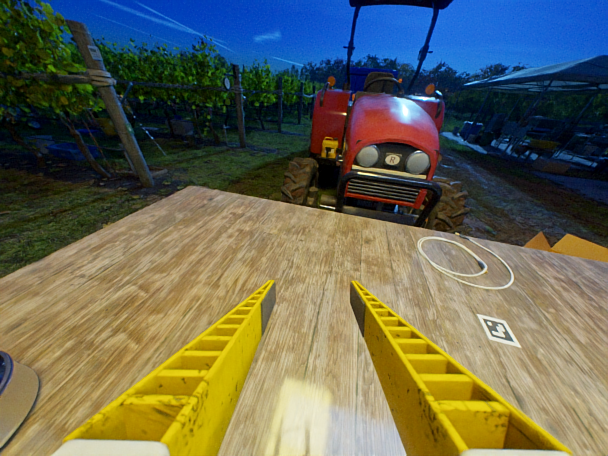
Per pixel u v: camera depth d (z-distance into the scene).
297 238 0.606
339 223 0.696
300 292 0.443
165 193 2.542
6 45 1.840
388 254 0.576
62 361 0.304
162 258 0.495
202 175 3.188
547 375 0.340
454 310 0.435
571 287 0.522
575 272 0.574
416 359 0.062
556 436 0.276
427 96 2.649
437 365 0.062
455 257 0.589
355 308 0.123
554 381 0.333
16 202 2.140
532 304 0.465
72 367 0.299
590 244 1.533
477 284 0.505
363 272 0.509
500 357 0.359
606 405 0.311
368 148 0.888
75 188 2.480
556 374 0.343
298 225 0.666
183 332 0.353
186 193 0.795
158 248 0.524
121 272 0.450
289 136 6.460
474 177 4.244
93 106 2.309
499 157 6.361
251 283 0.453
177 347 0.332
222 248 0.543
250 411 0.273
